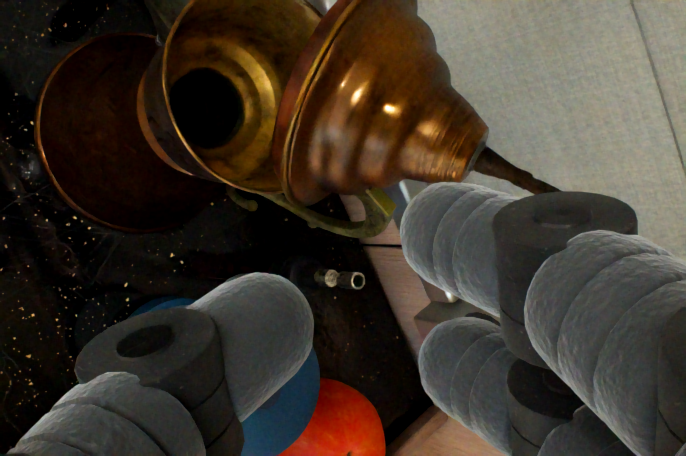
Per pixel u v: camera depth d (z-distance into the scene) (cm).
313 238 51.0
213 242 46.6
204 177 31.9
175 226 44.5
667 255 9.4
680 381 6.7
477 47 33.4
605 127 30.2
